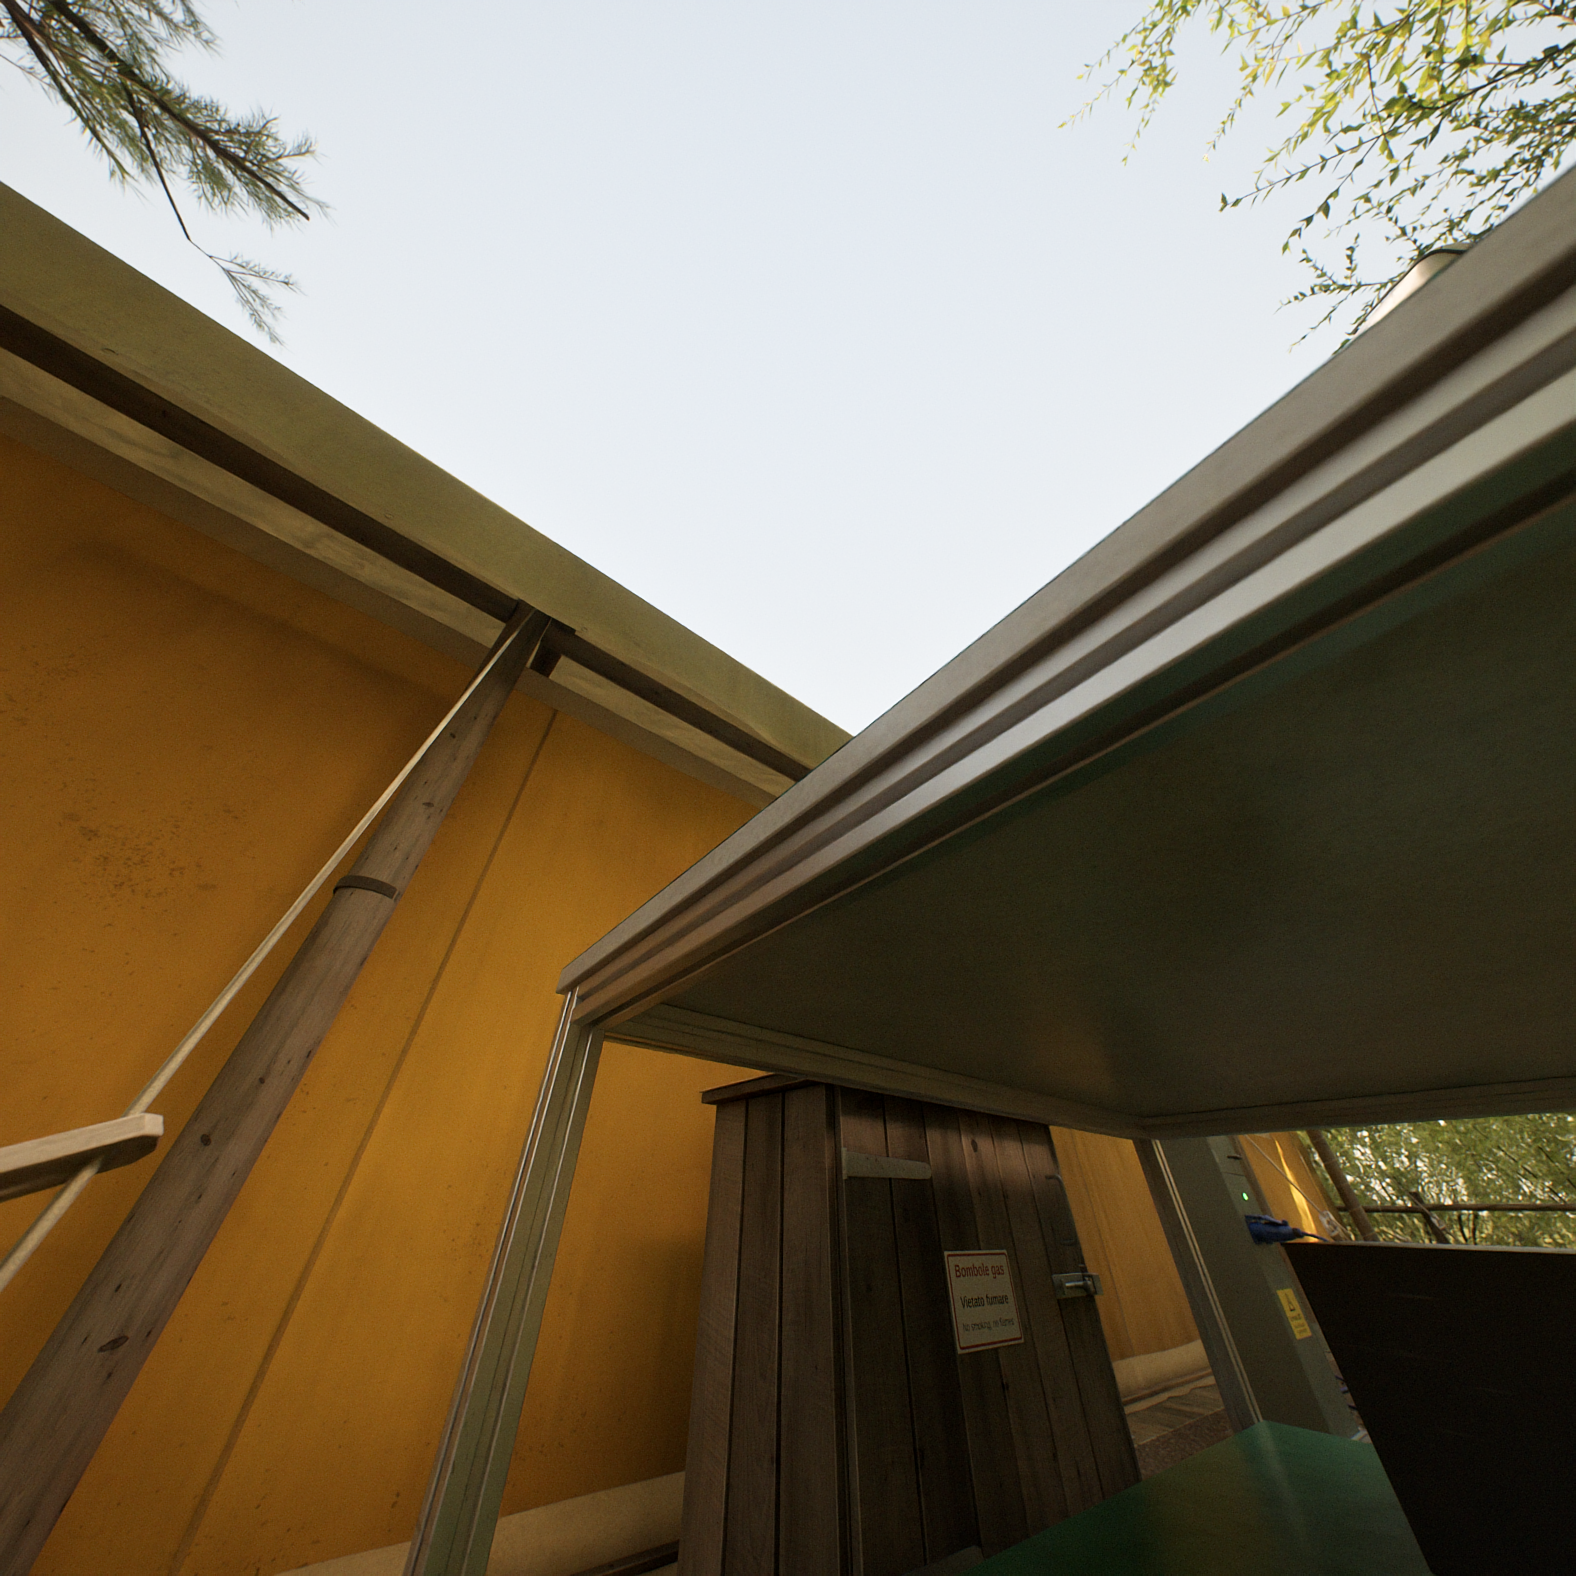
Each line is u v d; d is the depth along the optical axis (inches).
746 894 15.88
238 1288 34.37
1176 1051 32.09
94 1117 34.18
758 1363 33.35
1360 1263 27.55
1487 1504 22.53
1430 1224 212.33
